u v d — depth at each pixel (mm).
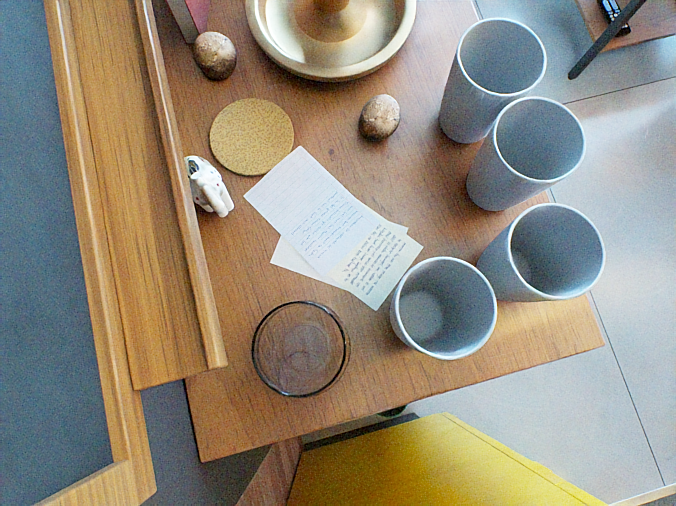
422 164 467
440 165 467
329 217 451
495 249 366
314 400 415
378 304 434
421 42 498
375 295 436
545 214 360
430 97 483
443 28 502
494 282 384
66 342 232
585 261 355
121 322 280
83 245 273
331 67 451
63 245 254
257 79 486
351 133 473
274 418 411
